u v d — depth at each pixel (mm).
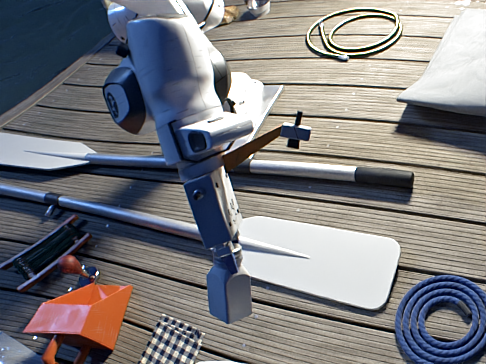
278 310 828
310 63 1205
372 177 934
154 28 389
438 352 767
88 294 845
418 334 786
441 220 912
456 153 1000
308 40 1251
